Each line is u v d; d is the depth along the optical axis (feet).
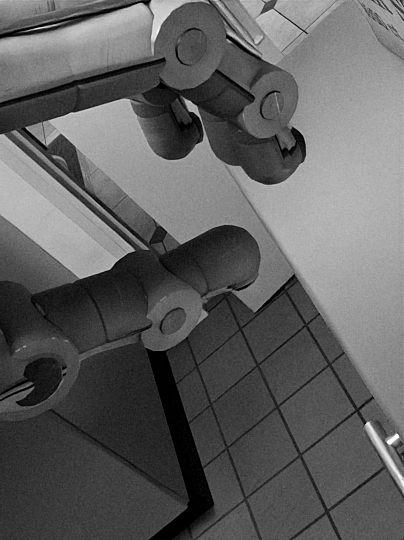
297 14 9.312
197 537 5.365
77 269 6.354
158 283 0.594
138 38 0.465
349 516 4.654
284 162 0.588
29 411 0.549
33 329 0.525
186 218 5.774
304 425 5.326
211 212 5.820
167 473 5.115
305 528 4.813
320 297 1.398
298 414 5.424
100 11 0.464
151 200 5.621
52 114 0.456
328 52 1.920
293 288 6.284
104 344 0.581
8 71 0.429
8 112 0.432
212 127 0.643
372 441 1.591
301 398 5.496
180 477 5.238
